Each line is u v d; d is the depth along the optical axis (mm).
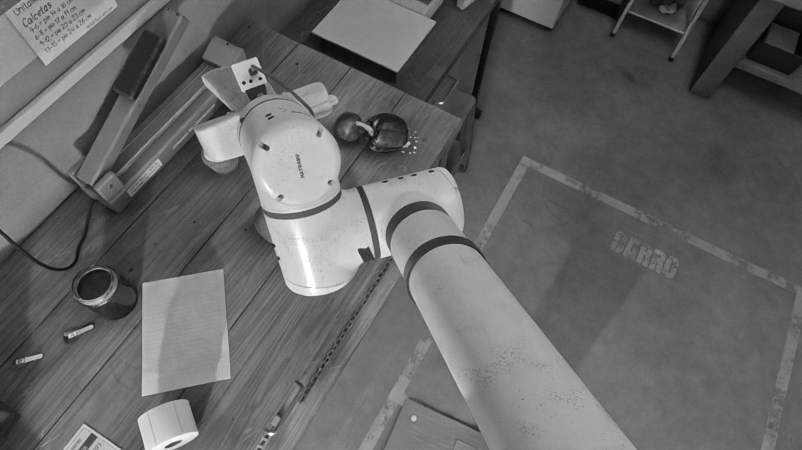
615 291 1967
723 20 2488
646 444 1730
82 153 1044
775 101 2426
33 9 824
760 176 2233
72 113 980
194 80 1125
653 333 1901
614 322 1913
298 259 644
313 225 624
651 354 1866
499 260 2003
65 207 1046
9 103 864
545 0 2404
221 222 1048
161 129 1067
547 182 2170
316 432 1700
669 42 2566
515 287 1956
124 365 916
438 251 535
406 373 1797
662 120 2345
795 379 1849
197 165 1104
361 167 1121
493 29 1878
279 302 979
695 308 1952
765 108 2405
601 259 2024
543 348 403
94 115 1027
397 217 627
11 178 931
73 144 1015
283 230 627
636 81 2442
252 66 668
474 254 534
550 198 2137
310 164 583
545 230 2070
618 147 2267
